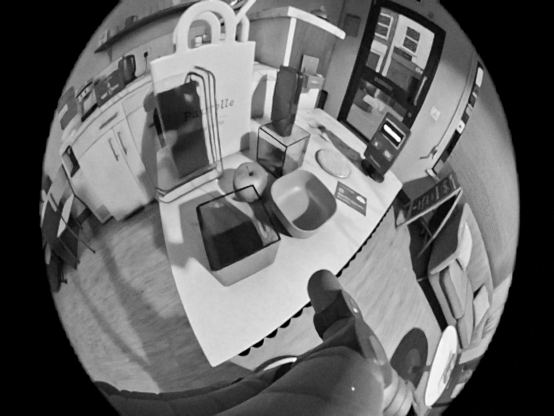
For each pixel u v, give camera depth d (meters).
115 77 0.275
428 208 0.930
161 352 0.503
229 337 0.155
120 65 0.308
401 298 0.917
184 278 0.183
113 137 0.462
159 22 0.353
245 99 0.259
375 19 0.728
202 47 0.137
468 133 0.493
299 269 0.222
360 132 1.800
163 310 0.661
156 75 0.119
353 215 0.295
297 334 0.758
